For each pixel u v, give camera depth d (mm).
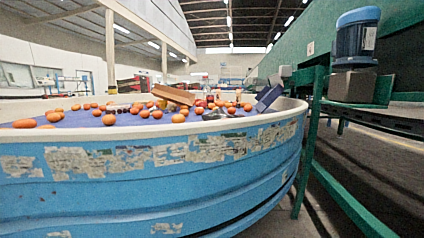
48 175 195
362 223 464
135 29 9744
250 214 390
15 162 185
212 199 309
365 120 572
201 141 258
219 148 276
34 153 186
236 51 20494
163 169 241
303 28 1052
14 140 178
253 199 362
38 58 4744
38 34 7211
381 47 431
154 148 230
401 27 377
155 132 224
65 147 193
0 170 185
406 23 368
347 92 447
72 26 7902
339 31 461
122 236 244
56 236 220
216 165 280
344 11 591
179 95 1147
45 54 4939
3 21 6241
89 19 7396
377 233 416
